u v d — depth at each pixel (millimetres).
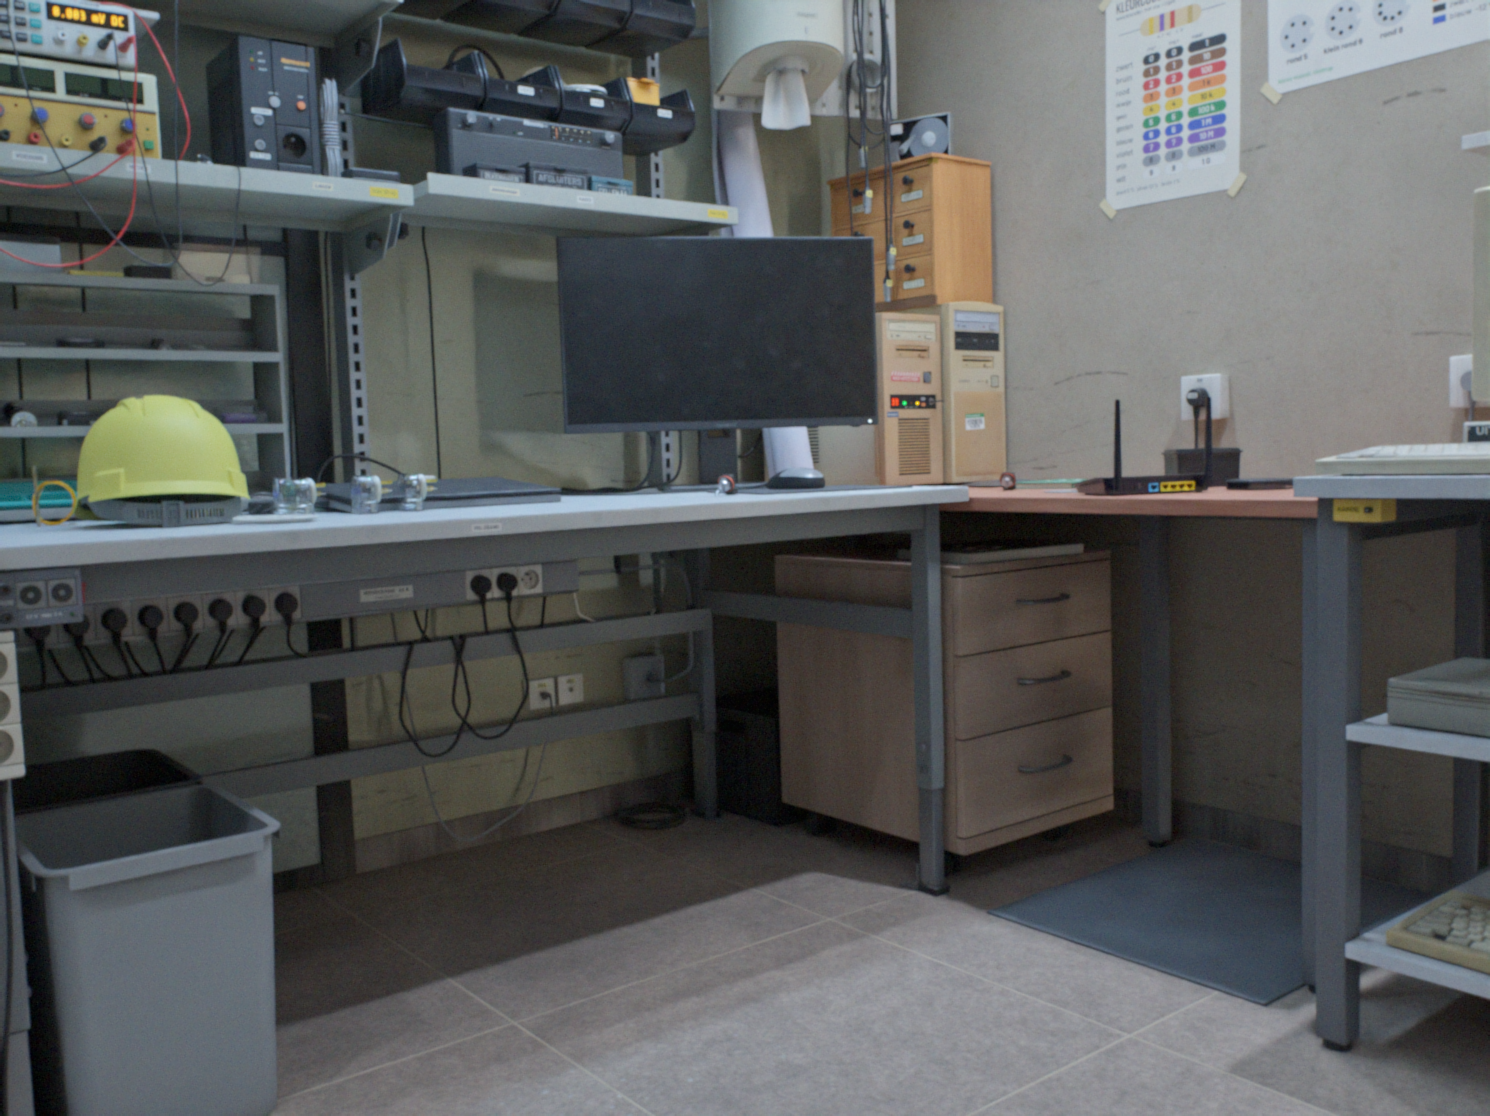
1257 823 2509
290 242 2385
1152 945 2050
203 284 1929
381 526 1612
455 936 2203
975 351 2848
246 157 2017
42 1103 1641
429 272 2490
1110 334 2698
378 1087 1678
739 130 2935
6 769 1374
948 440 2823
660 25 2555
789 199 3168
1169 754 2548
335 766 2347
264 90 2029
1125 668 2732
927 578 2278
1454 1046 1692
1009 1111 1565
